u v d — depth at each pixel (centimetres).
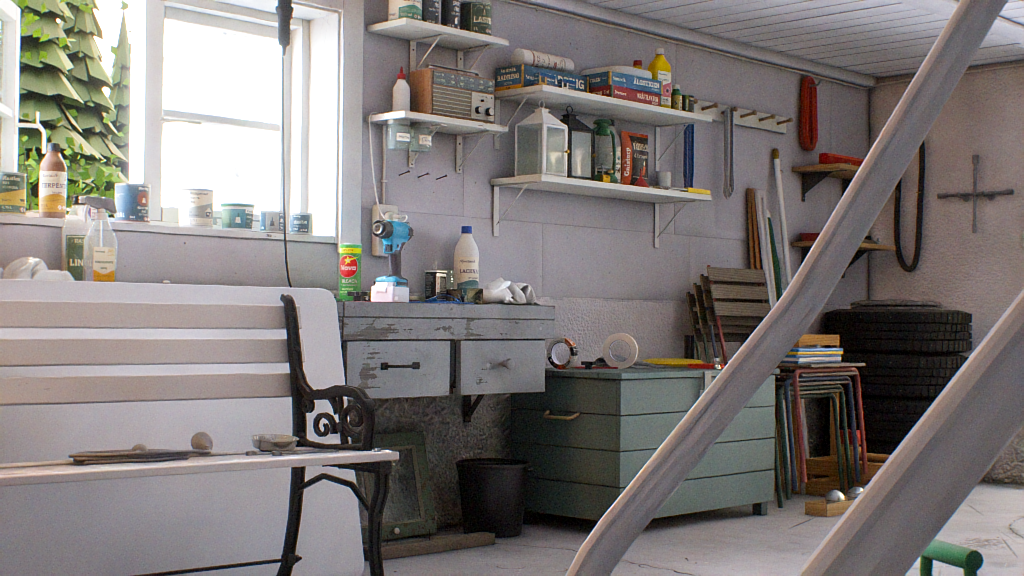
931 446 49.4
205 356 332.4
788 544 452.8
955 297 655.3
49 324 309.9
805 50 619.2
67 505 323.5
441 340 428.5
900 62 644.8
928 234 665.4
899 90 678.0
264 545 359.5
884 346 609.9
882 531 49.1
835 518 515.1
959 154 655.4
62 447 325.4
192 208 414.0
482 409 495.8
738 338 588.9
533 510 485.8
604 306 544.0
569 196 529.5
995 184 643.1
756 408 515.7
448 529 477.8
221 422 357.6
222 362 335.0
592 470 467.6
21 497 316.0
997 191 637.5
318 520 373.1
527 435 488.6
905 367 607.5
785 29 575.6
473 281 478.2
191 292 358.9
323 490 376.2
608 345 504.0
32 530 316.3
